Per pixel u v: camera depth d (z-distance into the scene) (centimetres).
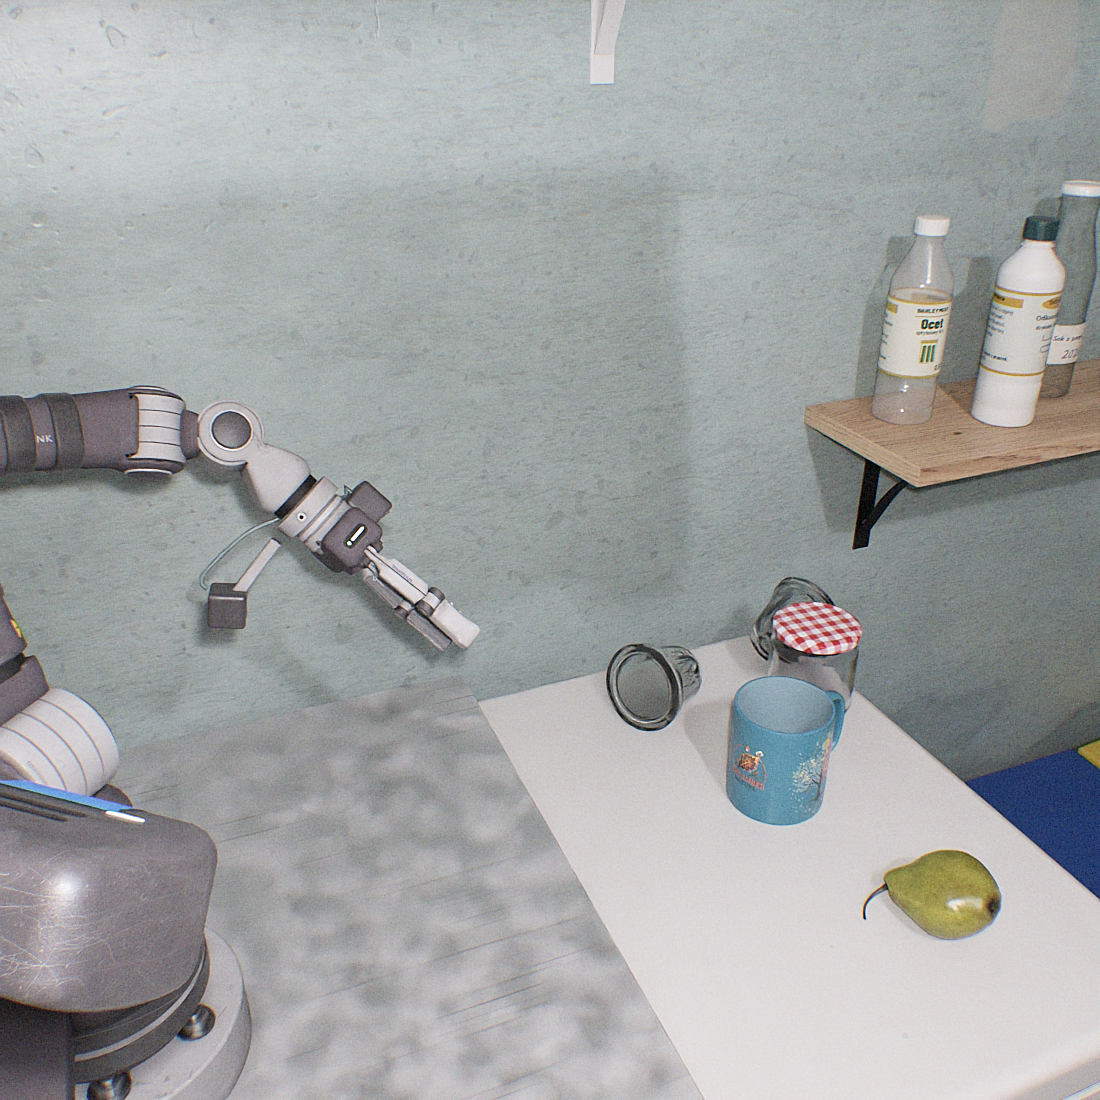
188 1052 67.2
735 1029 75.1
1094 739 180.0
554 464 113.5
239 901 84.3
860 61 107.2
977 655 157.1
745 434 122.0
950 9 108.7
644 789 97.5
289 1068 71.3
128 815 30.0
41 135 82.1
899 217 117.4
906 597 145.3
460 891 85.3
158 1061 66.6
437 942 80.7
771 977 79.0
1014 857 89.9
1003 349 113.9
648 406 115.1
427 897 84.7
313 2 85.5
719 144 105.0
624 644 128.6
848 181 112.8
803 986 78.3
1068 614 161.7
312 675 113.0
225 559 103.3
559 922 82.4
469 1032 73.8
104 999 26.3
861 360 124.1
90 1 79.6
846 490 132.1
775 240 112.4
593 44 95.6
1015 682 163.9
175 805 94.2
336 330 97.9
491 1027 74.1
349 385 100.6
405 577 69.0
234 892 85.1
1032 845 91.3
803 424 124.8
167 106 84.6
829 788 97.6
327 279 95.5
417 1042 73.1
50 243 85.5
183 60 83.7
